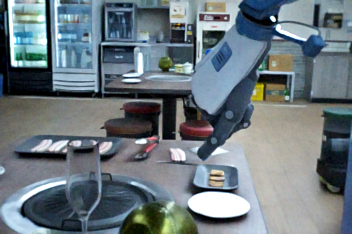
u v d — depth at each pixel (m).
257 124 5.293
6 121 5.157
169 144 1.562
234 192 1.125
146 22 7.260
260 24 0.632
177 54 7.289
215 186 1.128
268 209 2.833
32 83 6.882
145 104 3.869
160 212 0.683
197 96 0.703
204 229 0.917
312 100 6.933
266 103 6.762
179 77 3.576
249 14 0.630
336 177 3.080
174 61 7.162
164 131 3.532
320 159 3.346
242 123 0.737
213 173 1.228
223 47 0.684
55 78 6.844
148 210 0.687
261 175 3.479
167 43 6.826
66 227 0.909
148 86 3.011
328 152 3.158
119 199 1.050
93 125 5.053
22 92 7.295
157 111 3.853
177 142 1.591
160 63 3.885
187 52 7.273
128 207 1.012
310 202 2.962
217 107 0.684
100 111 5.867
